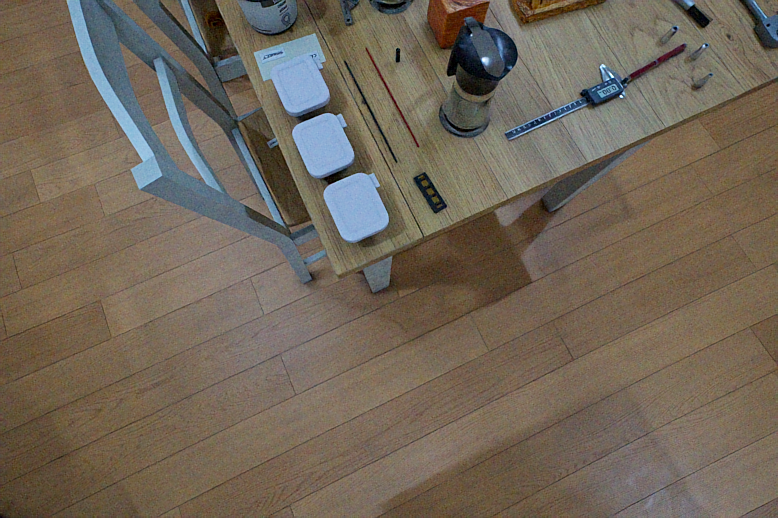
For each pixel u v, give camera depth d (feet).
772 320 4.223
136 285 4.309
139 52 2.252
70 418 3.988
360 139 2.005
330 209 1.762
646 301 4.268
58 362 4.117
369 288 4.301
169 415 3.990
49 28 5.095
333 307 4.252
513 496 3.816
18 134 4.741
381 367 4.103
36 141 4.721
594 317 4.226
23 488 3.845
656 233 4.452
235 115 3.943
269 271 4.346
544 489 3.831
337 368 4.100
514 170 1.964
